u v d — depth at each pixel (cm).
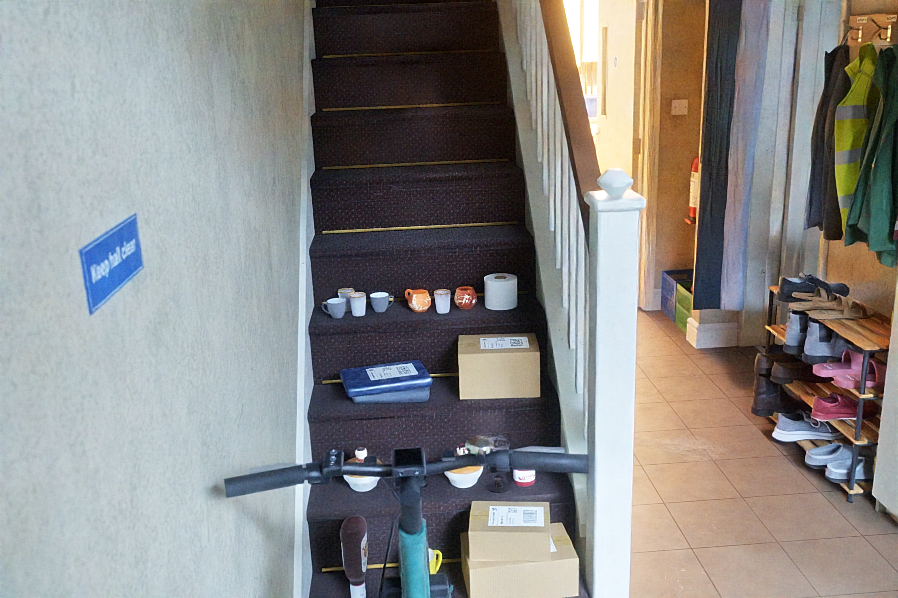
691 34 497.1
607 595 231.4
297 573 225.5
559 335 267.0
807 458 329.5
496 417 264.5
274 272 220.2
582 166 232.0
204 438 134.8
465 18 359.3
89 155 90.7
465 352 261.2
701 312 469.2
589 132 238.5
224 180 162.0
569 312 260.9
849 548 285.7
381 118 322.4
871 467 316.2
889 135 300.7
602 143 599.4
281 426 217.6
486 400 262.8
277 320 220.9
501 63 343.7
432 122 326.2
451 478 250.3
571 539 252.8
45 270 77.8
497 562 229.9
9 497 68.4
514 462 138.8
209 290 144.1
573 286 258.5
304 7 341.9
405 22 358.0
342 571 250.2
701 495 322.0
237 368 164.5
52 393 77.8
